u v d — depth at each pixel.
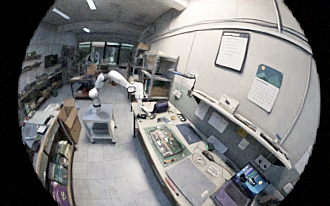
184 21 1.138
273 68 0.328
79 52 3.199
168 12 1.544
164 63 1.764
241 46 0.536
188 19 1.053
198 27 0.906
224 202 0.232
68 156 0.505
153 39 2.321
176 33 1.325
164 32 1.736
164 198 0.674
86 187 0.400
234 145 0.651
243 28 0.446
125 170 0.917
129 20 2.246
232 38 0.590
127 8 1.388
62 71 1.918
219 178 0.467
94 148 0.998
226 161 0.610
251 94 0.536
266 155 0.342
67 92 1.919
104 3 0.868
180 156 0.654
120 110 2.171
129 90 0.864
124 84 0.958
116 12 1.509
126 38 4.548
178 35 1.315
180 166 0.545
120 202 0.462
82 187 0.359
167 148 0.691
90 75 1.954
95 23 1.750
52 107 0.633
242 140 0.586
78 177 0.441
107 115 1.086
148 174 0.972
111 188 0.589
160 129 0.898
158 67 1.972
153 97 1.488
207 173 0.519
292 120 0.186
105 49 4.307
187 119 1.224
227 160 0.617
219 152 0.742
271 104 0.376
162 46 1.827
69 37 1.795
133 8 1.428
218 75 0.815
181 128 1.008
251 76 0.522
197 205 0.262
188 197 0.321
